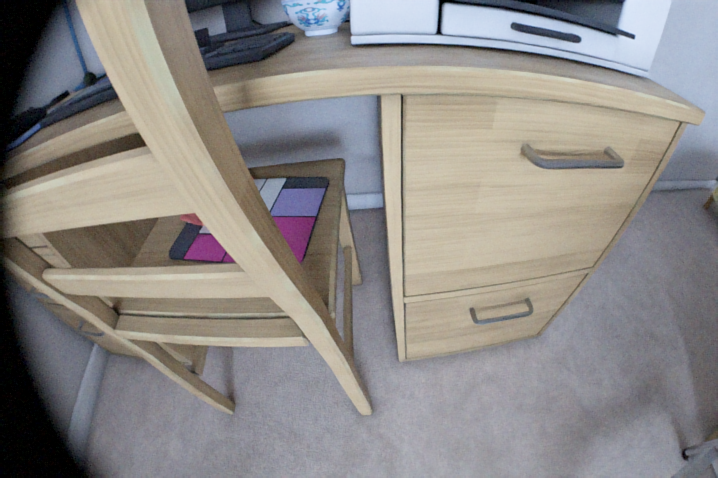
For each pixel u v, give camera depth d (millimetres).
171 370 379
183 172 105
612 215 419
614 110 275
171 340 289
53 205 96
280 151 926
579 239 448
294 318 270
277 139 891
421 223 352
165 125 84
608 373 689
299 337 319
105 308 258
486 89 227
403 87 215
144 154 104
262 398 598
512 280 499
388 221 338
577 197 370
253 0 566
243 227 146
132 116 75
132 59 59
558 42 280
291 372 666
